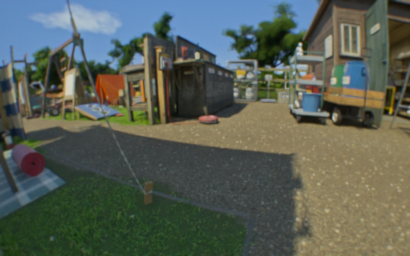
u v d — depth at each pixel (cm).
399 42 246.5
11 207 44.4
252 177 78.7
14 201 48.4
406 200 42.0
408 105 246.3
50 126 236.1
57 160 97.4
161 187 72.4
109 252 37.5
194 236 45.9
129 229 47.0
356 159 86.4
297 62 215.8
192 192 68.8
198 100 228.0
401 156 80.5
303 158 95.1
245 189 69.4
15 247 26.8
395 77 287.0
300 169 82.5
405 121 213.5
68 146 127.9
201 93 223.3
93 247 38.1
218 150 114.9
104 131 178.5
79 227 44.6
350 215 44.9
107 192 66.5
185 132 162.6
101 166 91.5
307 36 387.2
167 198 64.7
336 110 174.4
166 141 136.9
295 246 38.6
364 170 72.2
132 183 74.9
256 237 44.1
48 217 45.6
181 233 47.0
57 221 44.9
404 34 209.3
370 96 139.0
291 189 66.2
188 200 63.5
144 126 193.3
